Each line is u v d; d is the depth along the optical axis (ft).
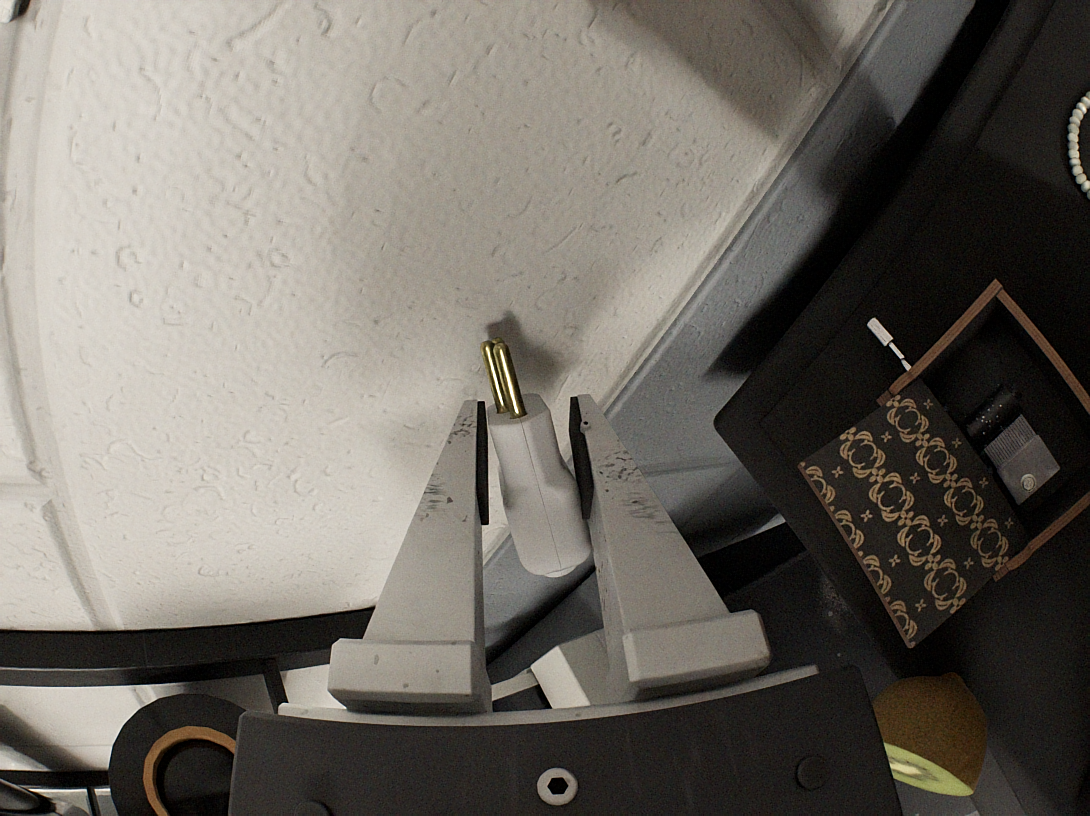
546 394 0.617
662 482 1.028
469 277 0.438
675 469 1.010
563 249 0.463
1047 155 0.339
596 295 0.530
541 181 0.398
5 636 0.405
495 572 0.972
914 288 0.489
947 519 0.337
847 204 0.621
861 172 0.581
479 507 0.401
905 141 0.574
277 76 0.246
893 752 0.346
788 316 0.772
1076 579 0.312
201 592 0.580
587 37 0.316
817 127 0.483
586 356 0.599
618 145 0.402
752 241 0.584
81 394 0.310
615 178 0.428
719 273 0.601
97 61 0.174
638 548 0.339
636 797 0.196
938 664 0.425
